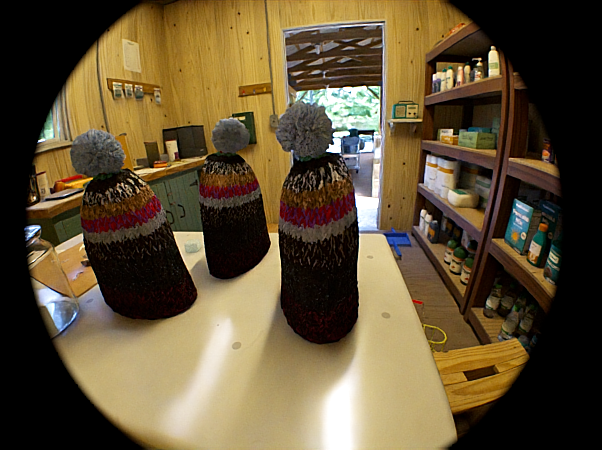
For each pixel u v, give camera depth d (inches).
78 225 40.08
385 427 7.23
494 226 41.61
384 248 19.16
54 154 49.30
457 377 22.44
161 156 78.50
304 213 9.98
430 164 76.55
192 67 89.41
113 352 10.64
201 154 93.44
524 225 34.87
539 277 29.60
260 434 7.35
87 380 8.85
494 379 21.03
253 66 86.11
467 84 48.06
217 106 94.05
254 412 8.11
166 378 9.45
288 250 10.91
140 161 74.35
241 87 89.10
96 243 11.76
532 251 32.53
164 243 12.66
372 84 353.89
